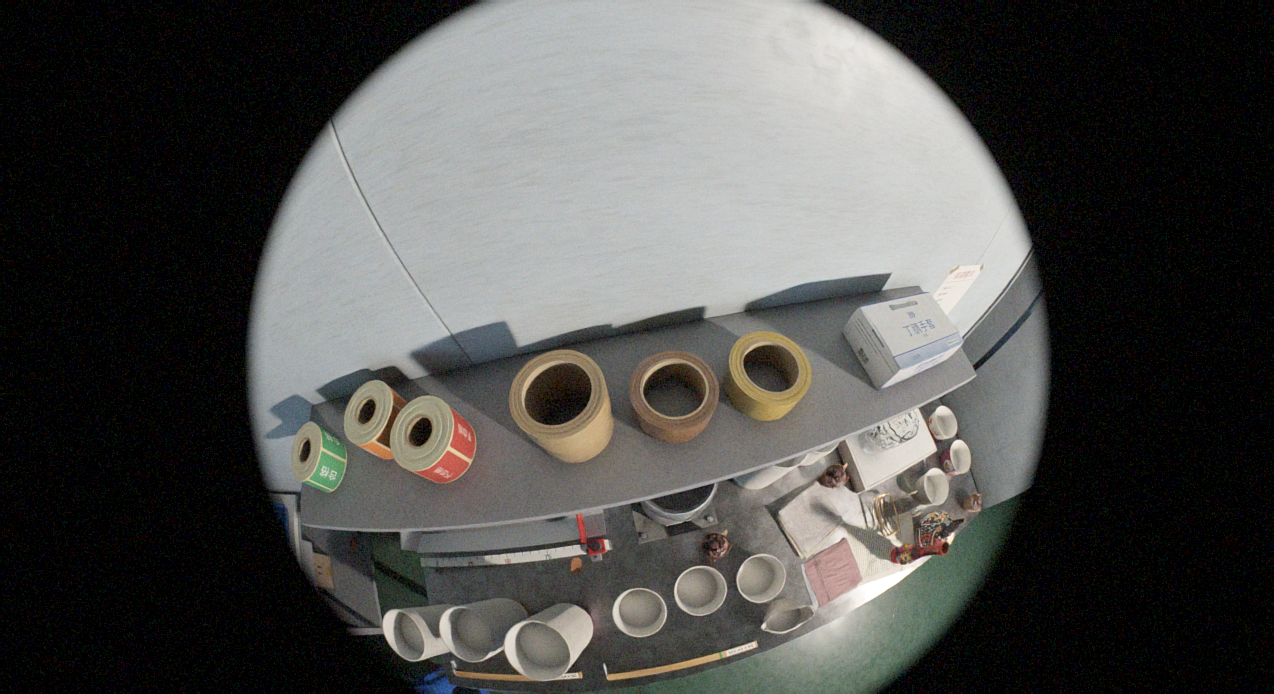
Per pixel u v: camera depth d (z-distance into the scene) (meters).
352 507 0.335
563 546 0.865
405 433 0.339
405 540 0.728
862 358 0.456
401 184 0.218
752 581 0.798
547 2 0.128
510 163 0.243
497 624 0.543
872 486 0.864
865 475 0.886
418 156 0.204
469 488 0.368
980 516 1.417
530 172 0.256
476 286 0.348
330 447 0.342
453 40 0.130
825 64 0.196
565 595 0.787
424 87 0.155
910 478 0.928
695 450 0.398
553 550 0.815
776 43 0.181
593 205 0.304
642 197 0.309
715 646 0.703
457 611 0.544
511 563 0.799
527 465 0.387
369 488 0.355
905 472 0.942
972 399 1.612
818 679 1.071
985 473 1.460
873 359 0.431
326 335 0.318
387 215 0.236
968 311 0.784
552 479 0.379
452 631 0.515
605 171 0.275
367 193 0.208
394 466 0.376
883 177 0.322
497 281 0.352
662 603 0.735
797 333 0.493
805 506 0.902
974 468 1.579
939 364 0.460
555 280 0.375
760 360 0.465
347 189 0.193
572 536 0.826
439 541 0.803
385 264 0.279
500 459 0.390
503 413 0.424
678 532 0.885
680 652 0.697
